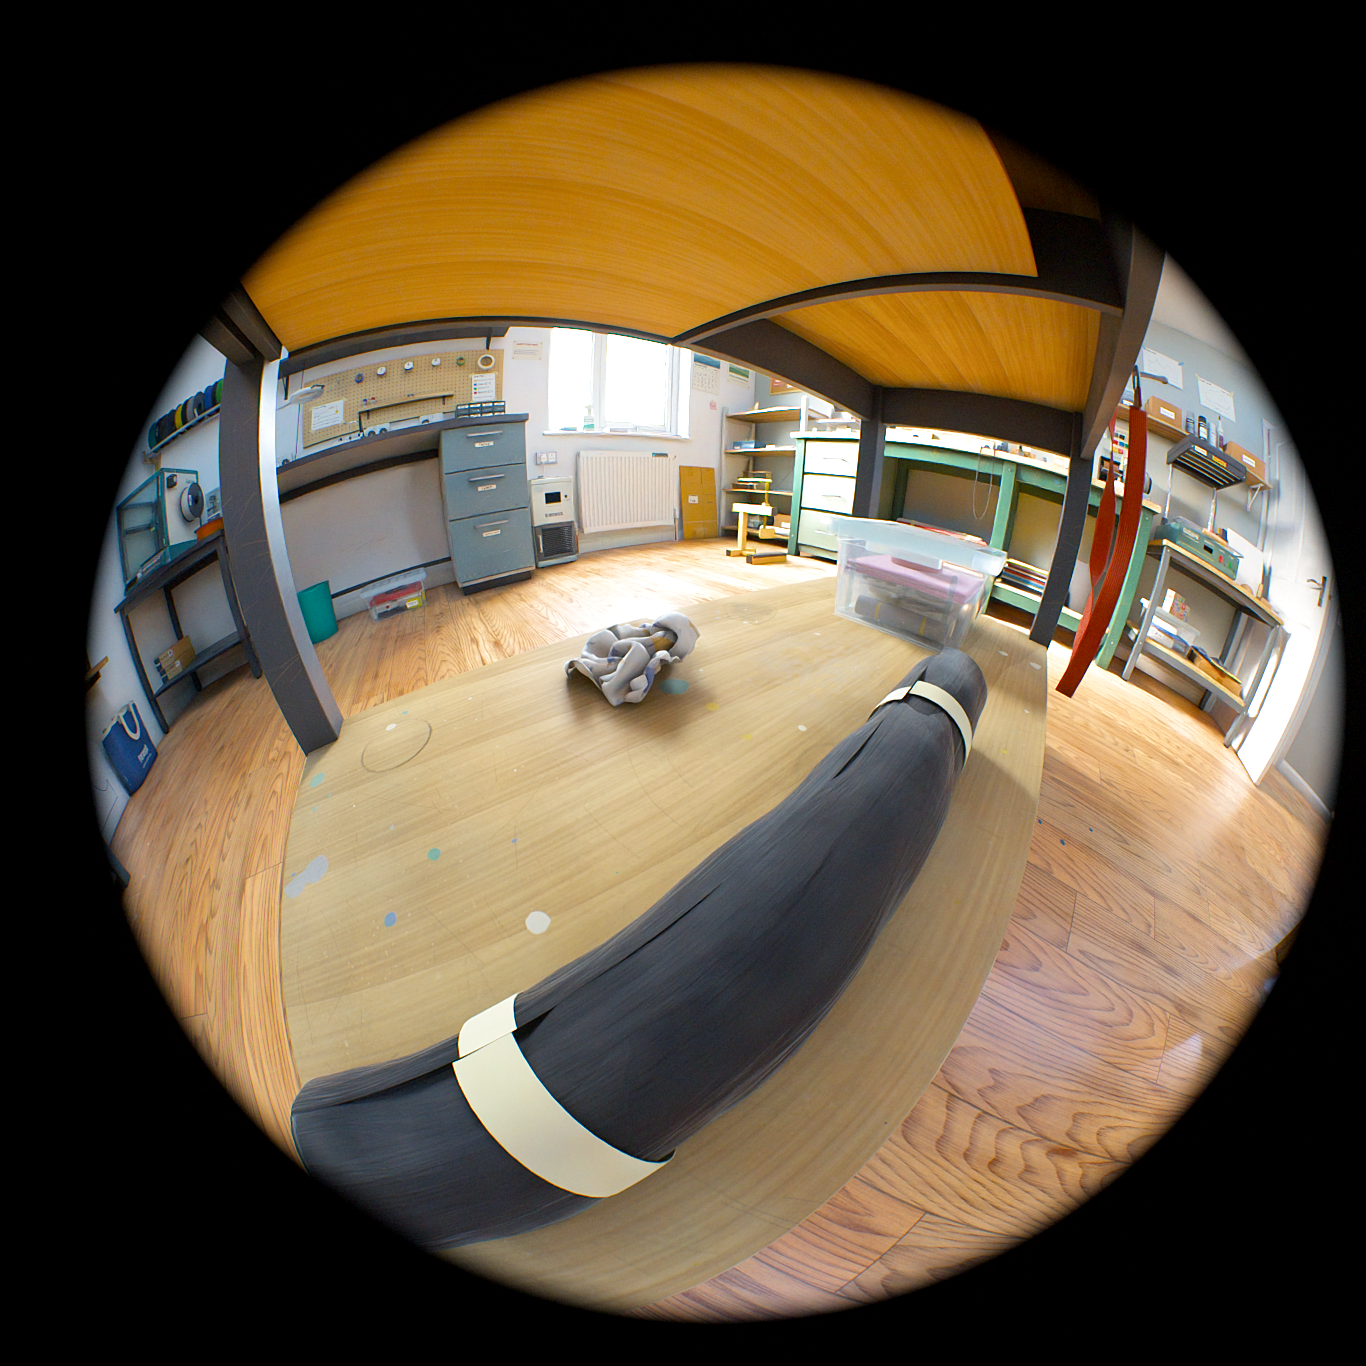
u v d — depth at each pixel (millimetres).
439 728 304
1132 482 194
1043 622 589
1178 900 224
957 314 248
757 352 433
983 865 195
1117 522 1089
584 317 263
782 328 431
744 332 398
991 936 149
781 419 2562
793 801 167
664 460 2443
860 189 58
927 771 169
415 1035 86
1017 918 338
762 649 480
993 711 367
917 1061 97
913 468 1998
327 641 1125
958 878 190
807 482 2165
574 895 183
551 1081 53
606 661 383
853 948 103
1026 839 207
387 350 862
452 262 94
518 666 420
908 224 79
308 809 183
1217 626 692
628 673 357
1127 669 1044
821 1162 60
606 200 79
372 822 195
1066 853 409
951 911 170
